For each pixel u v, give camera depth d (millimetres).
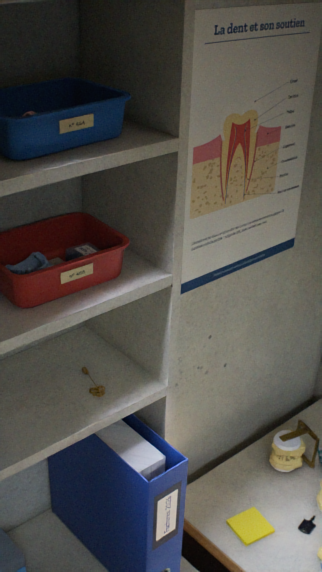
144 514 1039
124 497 1073
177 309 1009
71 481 1216
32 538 1280
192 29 814
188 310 1393
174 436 1544
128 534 1105
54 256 1000
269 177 1395
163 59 848
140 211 983
